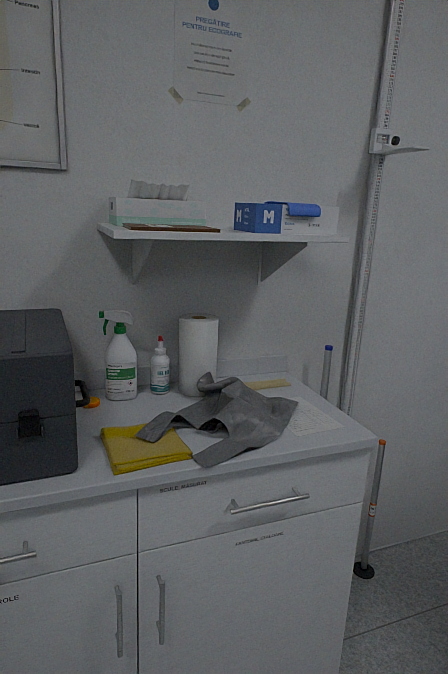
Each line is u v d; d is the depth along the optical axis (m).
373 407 1.812
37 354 0.855
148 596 1.059
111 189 1.250
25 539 0.912
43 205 1.201
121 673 1.090
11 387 0.851
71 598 0.986
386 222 1.602
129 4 1.151
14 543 0.906
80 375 1.337
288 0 1.287
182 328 1.315
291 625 1.260
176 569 1.067
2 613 0.937
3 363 0.834
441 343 1.853
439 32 1.481
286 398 1.333
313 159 1.440
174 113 1.257
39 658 0.997
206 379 1.338
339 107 1.426
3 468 0.885
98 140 1.207
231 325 1.491
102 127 1.202
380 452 1.776
